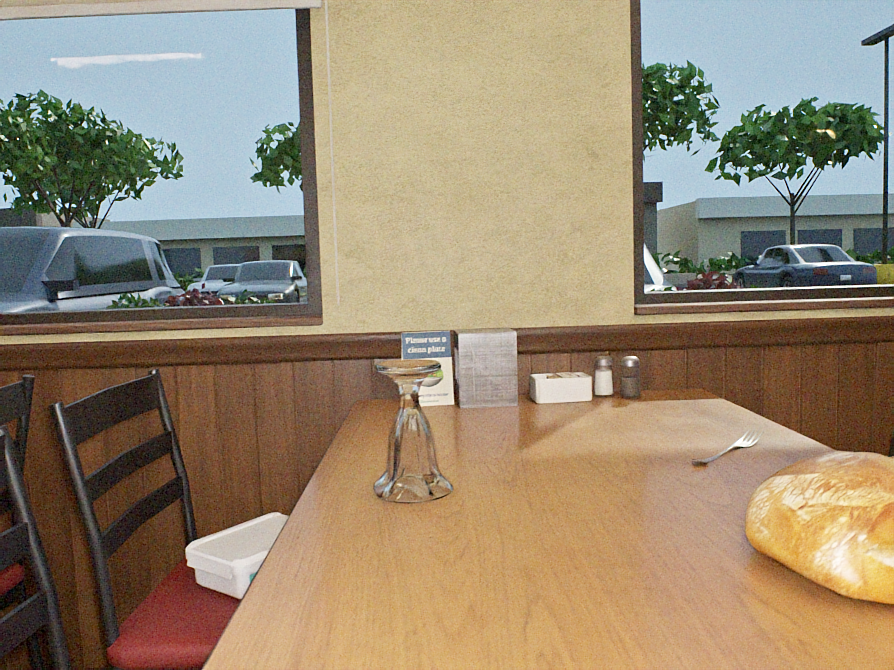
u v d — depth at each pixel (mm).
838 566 596
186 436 1693
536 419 1364
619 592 639
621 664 523
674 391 1606
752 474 973
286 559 736
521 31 1632
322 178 1652
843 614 582
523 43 1634
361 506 895
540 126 1651
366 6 1621
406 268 1673
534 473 1013
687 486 931
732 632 562
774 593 625
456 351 1580
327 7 1619
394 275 1674
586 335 1675
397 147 1649
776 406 1712
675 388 1704
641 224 1744
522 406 1493
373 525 827
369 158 1650
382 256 1670
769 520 664
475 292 1681
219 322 1661
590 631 572
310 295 1744
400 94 1639
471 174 1657
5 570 1400
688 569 681
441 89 1640
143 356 1666
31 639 1458
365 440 1239
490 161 1655
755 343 1691
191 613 1188
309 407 1692
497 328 1564
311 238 1732
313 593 656
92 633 1730
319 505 903
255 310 1745
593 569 689
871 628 558
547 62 1639
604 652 540
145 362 1668
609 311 1690
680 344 1687
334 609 624
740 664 516
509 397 1498
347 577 688
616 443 1165
